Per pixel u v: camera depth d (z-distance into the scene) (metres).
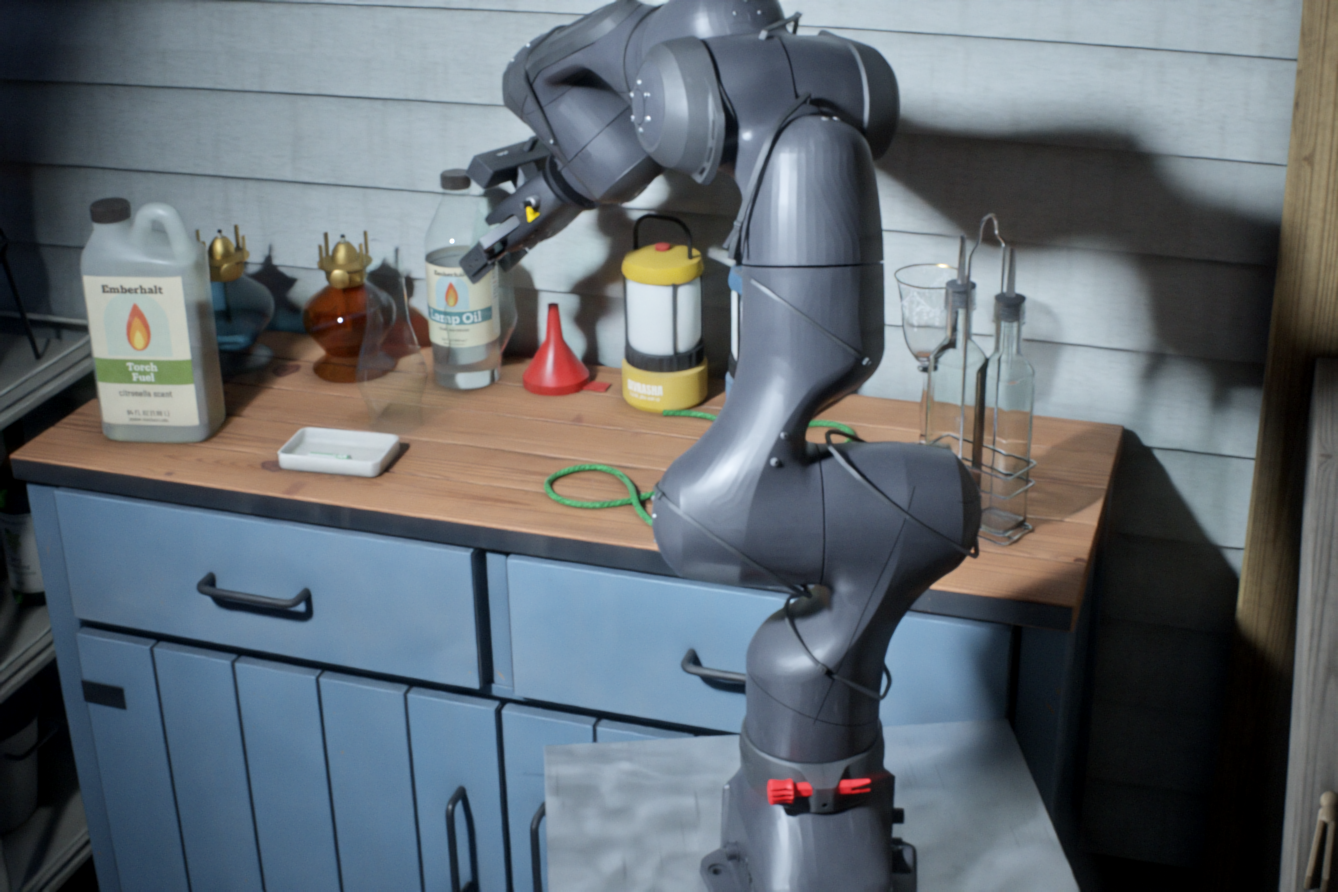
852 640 1.472
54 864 2.591
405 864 2.175
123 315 2.092
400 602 2.025
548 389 2.255
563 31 1.794
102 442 2.163
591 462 2.086
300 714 2.136
